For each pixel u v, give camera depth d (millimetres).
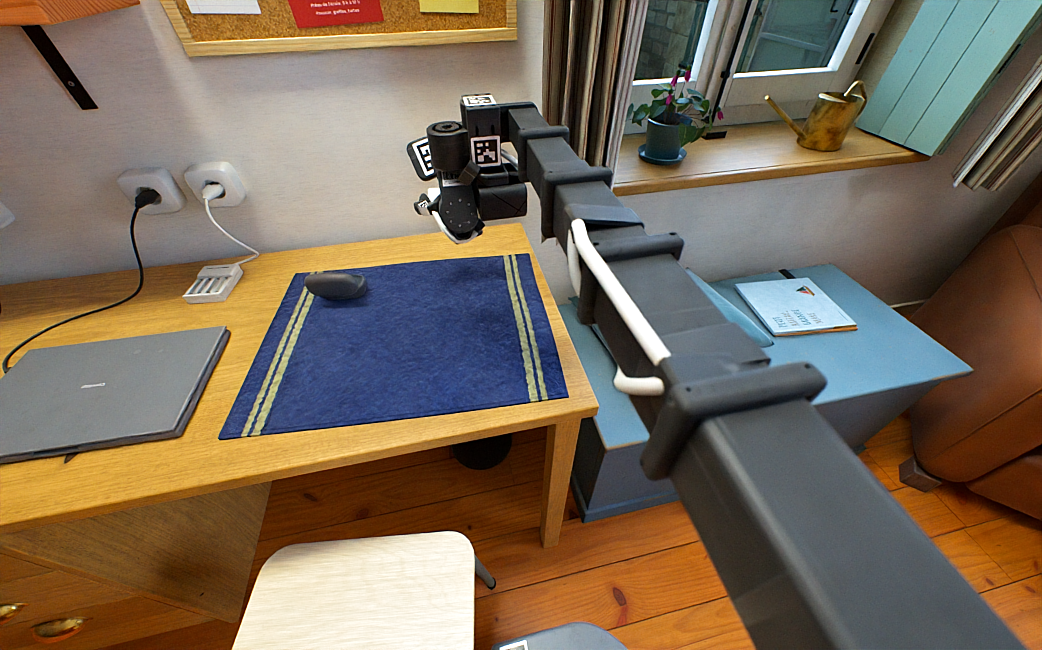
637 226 236
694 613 1018
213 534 974
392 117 809
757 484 119
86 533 673
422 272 848
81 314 761
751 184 1123
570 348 691
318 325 732
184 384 614
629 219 236
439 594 671
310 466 548
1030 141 978
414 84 777
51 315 767
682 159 1104
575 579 1074
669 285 192
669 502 1211
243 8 642
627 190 1024
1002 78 1057
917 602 98
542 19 749
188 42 653
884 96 1195
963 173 1065
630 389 173
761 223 1236
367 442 564
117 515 734
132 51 658
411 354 678
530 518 1189
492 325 728
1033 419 932
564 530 1164
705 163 1110
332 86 751
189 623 943
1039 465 1009
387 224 970
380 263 881
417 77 770
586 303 226
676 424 139
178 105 721
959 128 1064
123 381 619
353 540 733
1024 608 1018
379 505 1221
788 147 1189
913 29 1099
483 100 392
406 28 705
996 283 1158
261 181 841
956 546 1123
